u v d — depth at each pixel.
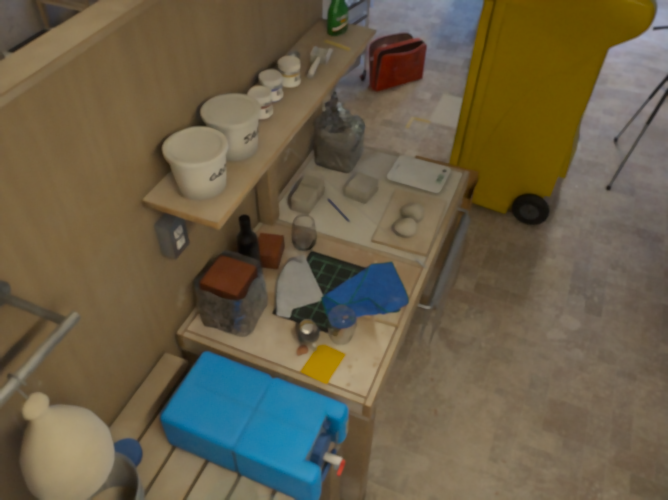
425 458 2.395
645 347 2.780
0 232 1.102
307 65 1.947
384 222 2.171
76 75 1.165
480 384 2.635
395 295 1.944
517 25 2.687
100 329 1.480
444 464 2.379
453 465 2.376
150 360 1.756
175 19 1.403
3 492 1.318
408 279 1.996
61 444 1.101
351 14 3.964
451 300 2.966
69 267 1.307
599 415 2.535
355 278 1.976
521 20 2.665
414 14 5.200
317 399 1.535
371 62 4.275
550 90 2.825
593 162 3.757
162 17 1.357
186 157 1.401
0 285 1.131
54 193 1.201
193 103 1.576
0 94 1.015
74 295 1.350
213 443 1.464
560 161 3.037
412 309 1.919
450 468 2.368
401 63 4.181
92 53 1.188
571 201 3.495
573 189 3.571
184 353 1.916
